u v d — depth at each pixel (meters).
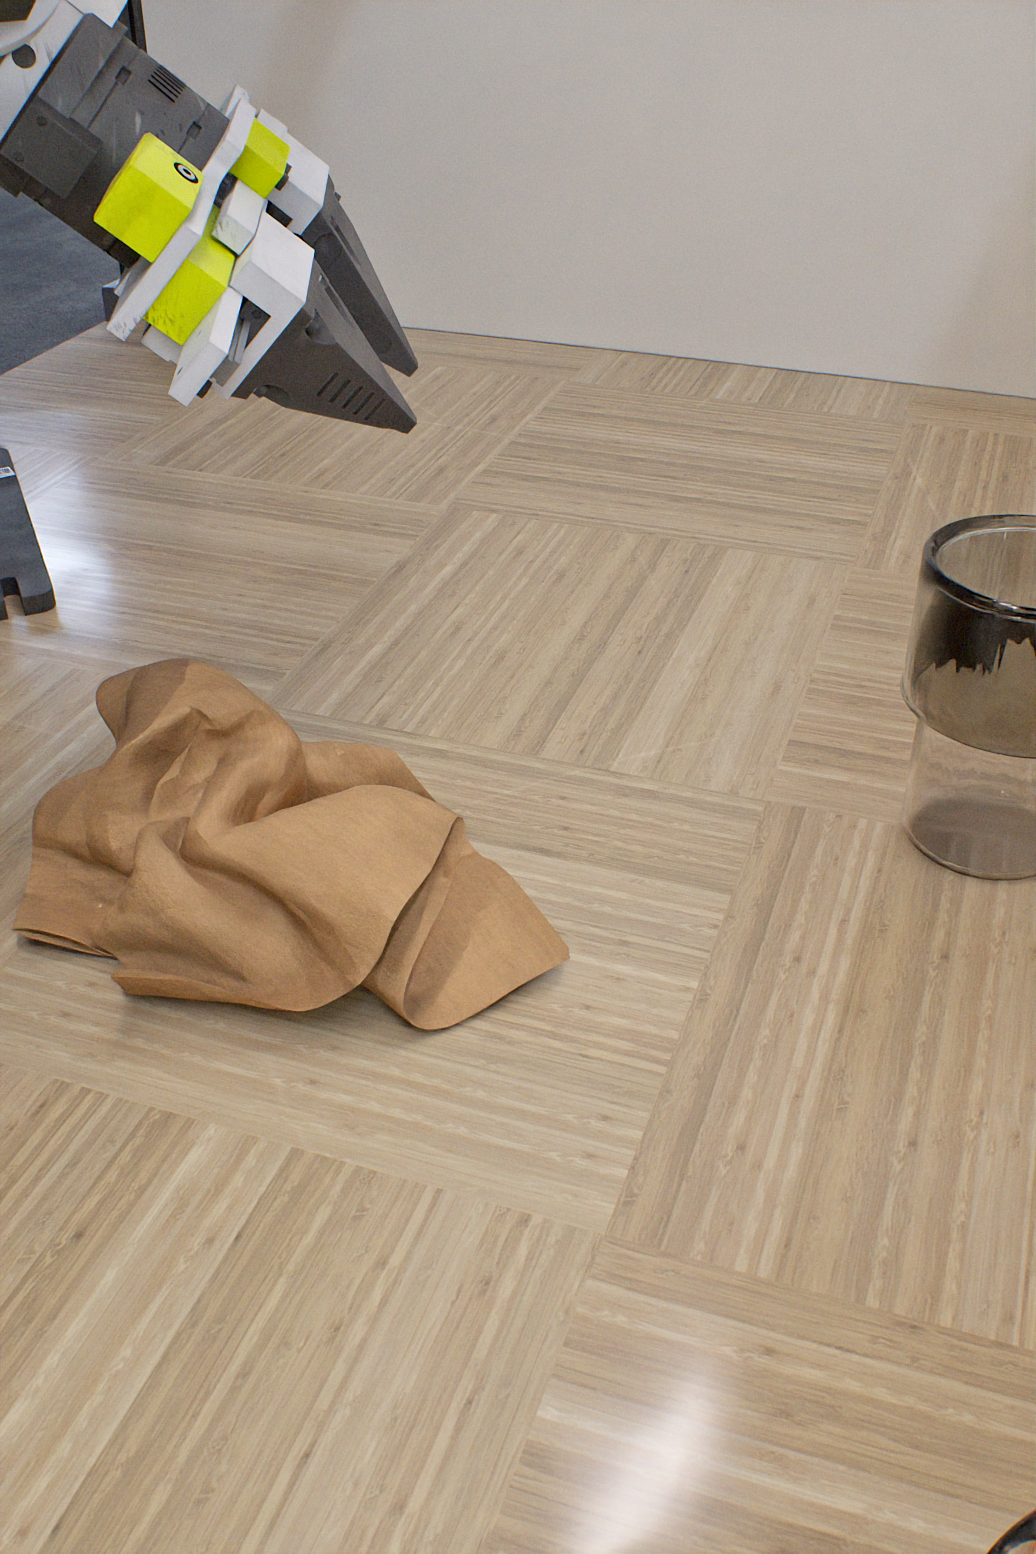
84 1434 0.362
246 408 0.966
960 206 0.937
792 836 0.571
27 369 1.034
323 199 0.498
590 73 0.970
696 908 0.535
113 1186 0.427
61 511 0.828
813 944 0.518
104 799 0.500
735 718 0.644
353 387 0.469
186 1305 0.394
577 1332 0.387
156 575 0.760
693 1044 0.477
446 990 0.492
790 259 0.991
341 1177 0.431
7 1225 0.415
